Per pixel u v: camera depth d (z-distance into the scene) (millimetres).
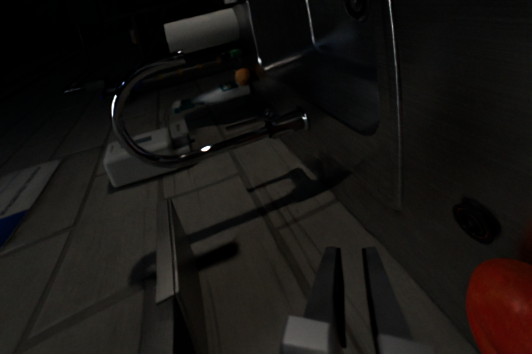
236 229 476
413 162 286
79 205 601
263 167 658
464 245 236
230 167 684
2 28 7959
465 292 248
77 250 471
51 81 2260
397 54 280
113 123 434
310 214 479
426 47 243
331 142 468
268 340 292
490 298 162
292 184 574
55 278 423
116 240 484
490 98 189
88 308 367
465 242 235
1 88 2393
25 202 628
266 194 559
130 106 1277
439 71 233
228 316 324
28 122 1278
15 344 342
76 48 4989
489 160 198
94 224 534
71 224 540
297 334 73
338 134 439
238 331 306
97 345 322
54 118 1277
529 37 157
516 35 164
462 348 258
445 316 282
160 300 236
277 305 327
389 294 88
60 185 695
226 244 444
